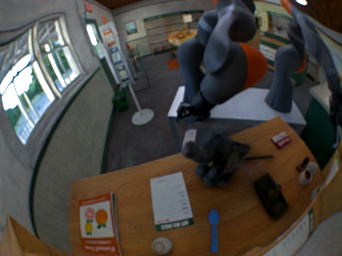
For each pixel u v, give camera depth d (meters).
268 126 0.568
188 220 0.368
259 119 0.682
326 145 0.385
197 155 0.288
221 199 0.396
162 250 0.267
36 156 0.511
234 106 0.809
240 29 0.259
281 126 0.544
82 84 1.343
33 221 0.209
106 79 2.361
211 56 0.261
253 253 0.189
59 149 0.817
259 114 0.710
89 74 1.576
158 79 3.140
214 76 0.297
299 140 0.452
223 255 0.251
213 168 0.408
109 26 1.047
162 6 4.124
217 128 0.385
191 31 3.306
